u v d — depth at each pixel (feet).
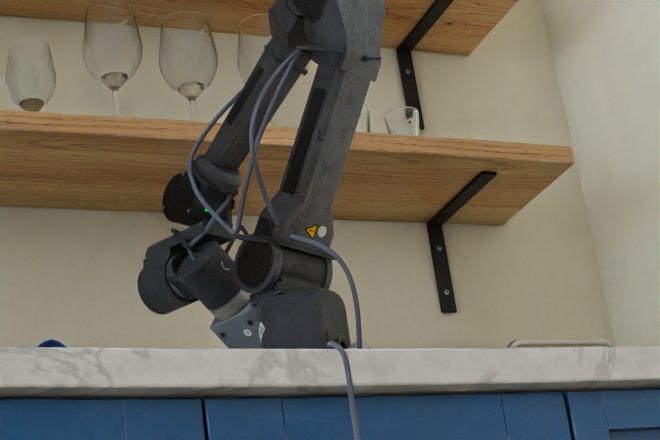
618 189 7.104
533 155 6.418
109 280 6.166
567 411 4.426
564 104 7.598
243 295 4.976
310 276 4.680
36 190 6.001
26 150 5.647
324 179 4.659
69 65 6.536
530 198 6.813
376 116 7.089
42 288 6.028
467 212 6.869
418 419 4.190
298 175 4.640
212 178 4.973
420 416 4.197
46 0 6.434
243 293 4.977
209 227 4.966
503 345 6.811
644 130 6.912
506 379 4.287
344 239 6.717
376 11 4.771
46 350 3.766
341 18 4.622
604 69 7.252
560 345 6.480
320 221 4.690
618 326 7.056
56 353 3.773
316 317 4.483
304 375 4.032
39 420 3.745
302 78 7.013
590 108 7.363
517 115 7.448
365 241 6.757
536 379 4.329
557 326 6.981
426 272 6.816
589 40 7.389
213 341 6.236
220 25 6.860
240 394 4.016
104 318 6.082
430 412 4.215
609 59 7.212
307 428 4.040
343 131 4.666
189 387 3.891
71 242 6.170
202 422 3.924
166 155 5.864
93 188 6.060
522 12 7.775
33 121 5.520
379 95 7.152
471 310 6.824
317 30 4.652
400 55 7.282
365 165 6.217
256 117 4.466
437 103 7.273
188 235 5.008
